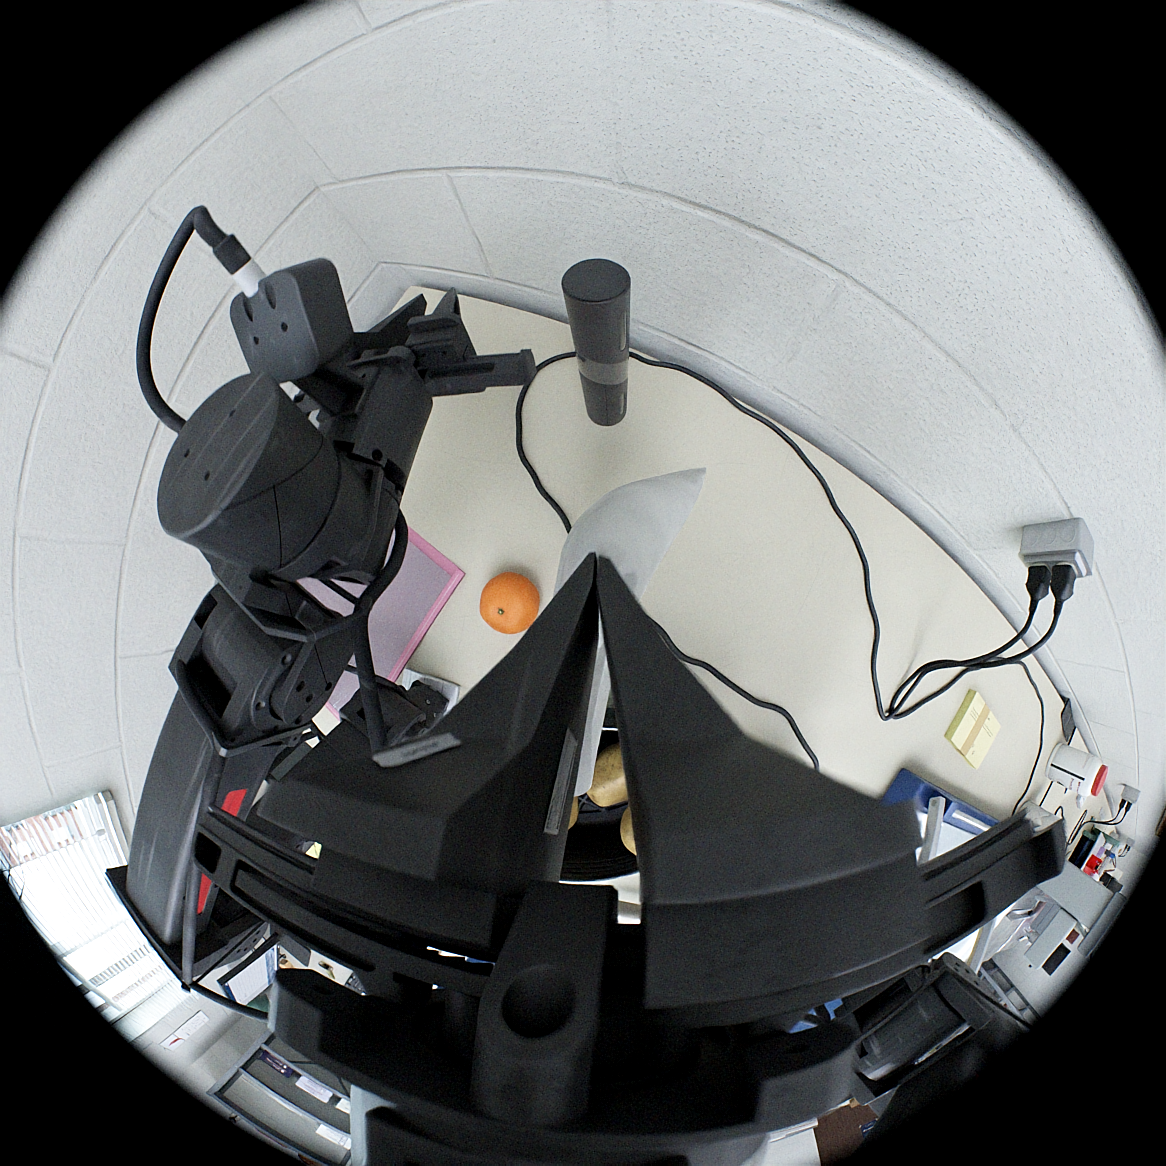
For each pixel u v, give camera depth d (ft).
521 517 1.466
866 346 0.759
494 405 1.481
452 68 0.276
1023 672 1.130
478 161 0.671
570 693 0.226
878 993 0.230
